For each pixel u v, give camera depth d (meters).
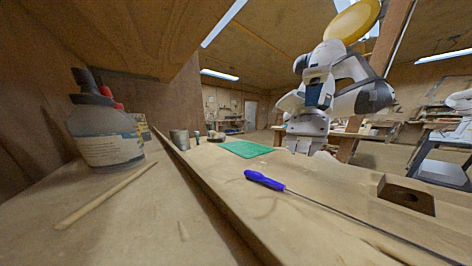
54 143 0.152
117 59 0.325
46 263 0.052
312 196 0.201
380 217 0.159
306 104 0.232
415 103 3.044
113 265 0.051
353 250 0.120
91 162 0.123
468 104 0.940
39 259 0.053
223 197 0.074
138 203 0.087
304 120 0.248
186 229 0.067
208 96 4.137
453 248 0.122
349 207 0.176
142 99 0.560
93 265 0.051
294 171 0.289
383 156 2.242
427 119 2.964
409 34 1.960
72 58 0.281
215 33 1.565
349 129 1.021
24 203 0.087
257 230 0.052
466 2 1.407
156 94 0.589
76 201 0.089
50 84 0.178
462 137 0.990
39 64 0.169
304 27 1.795
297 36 1.999
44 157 0.132
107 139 0.121
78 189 0.104
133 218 0.074
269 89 6.016
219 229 0.067
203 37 0.236
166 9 0.174
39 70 0.165
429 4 1.430
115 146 0.126
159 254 0.055
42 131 0.140
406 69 3.027
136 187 0.106
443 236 0.134
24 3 0.164
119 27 0.208
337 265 0.108
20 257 0.054
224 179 0.255
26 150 0.116
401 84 3.136
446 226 0.145
